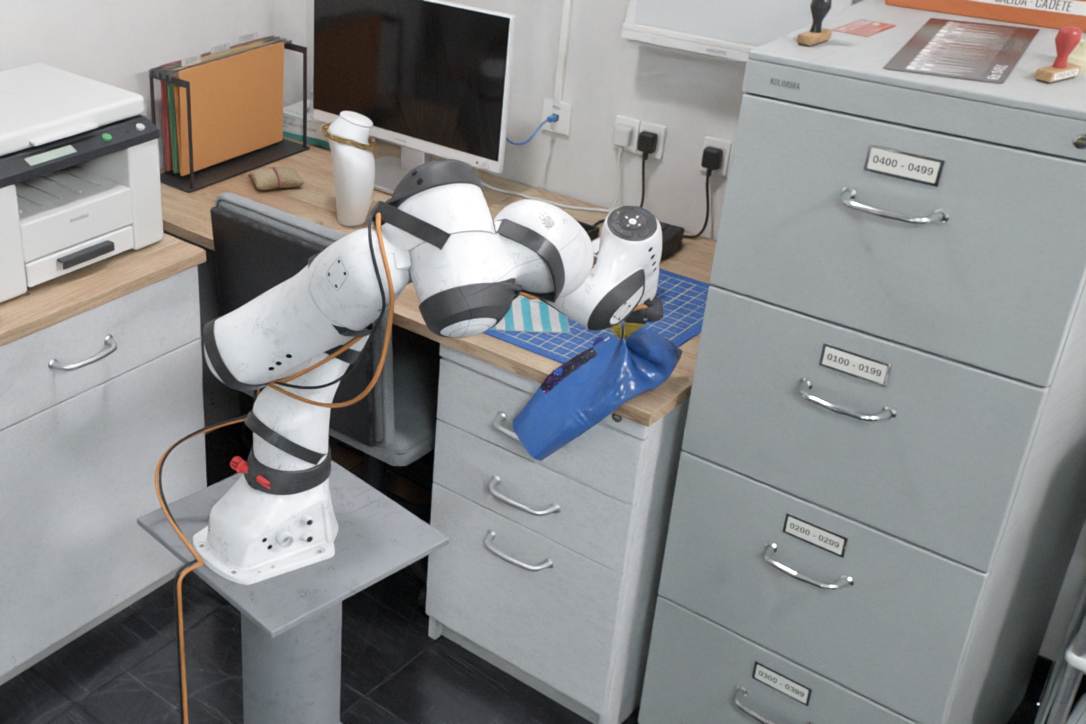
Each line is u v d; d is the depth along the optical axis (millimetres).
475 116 2755
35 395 2346
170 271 2466
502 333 2313
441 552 2580
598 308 1837
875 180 1784
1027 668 2480
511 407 2315
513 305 2394
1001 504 1825
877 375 1877
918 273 1789
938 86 1690
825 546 2033
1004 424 1783
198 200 2875
